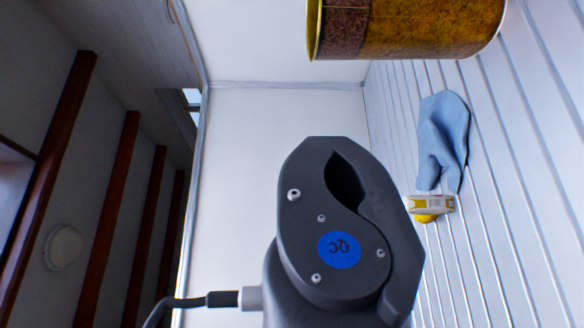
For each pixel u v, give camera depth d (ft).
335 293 0.352
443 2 1.504
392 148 3.134
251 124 3.952
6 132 4.845
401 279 0.369
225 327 2.979
